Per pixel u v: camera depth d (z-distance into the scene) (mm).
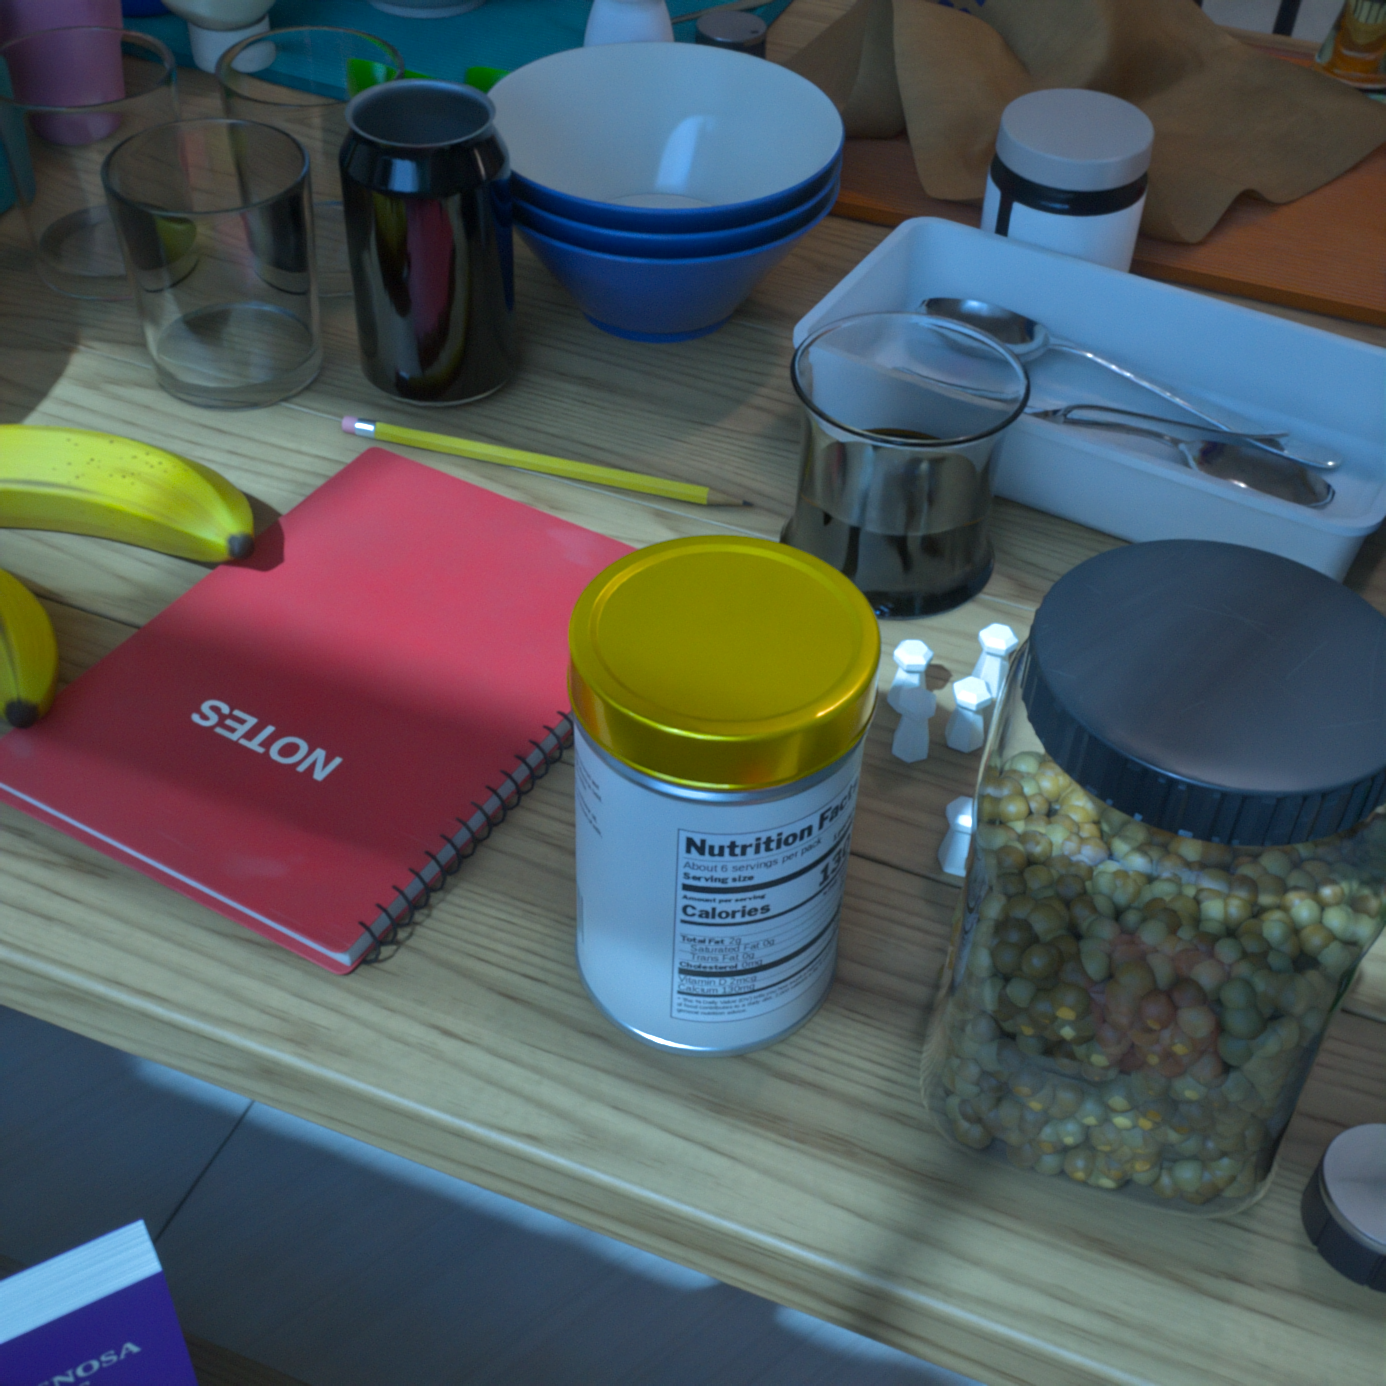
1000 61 928
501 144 708
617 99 826
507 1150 505
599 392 774
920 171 886
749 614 473
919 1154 505
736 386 781
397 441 739
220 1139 1366
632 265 732
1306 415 760
